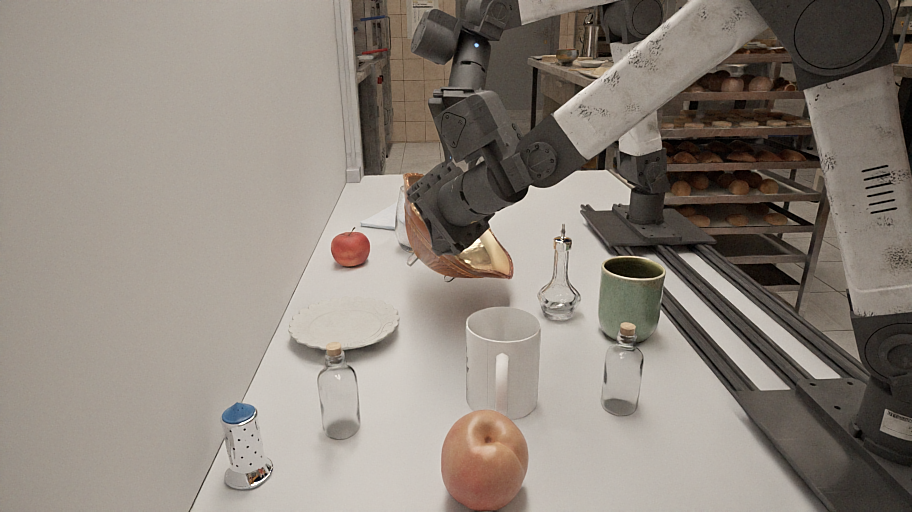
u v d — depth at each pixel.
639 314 0.737
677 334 0.789
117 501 0.397
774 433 0.558
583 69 2.884
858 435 0.535
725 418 0.622
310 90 1.110
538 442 0.590
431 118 5.866
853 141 0.451
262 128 0.776
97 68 0.387
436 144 5.854
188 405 0.516
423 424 0.618
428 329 0.810
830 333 2.253
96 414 0.375
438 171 0.710
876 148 0.446
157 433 0.457
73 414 0.351
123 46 0.422
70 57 0.358
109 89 0.401
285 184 0.893
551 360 0.732
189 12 0.543
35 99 0.325
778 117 2.049
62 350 0.342
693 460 0.563
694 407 0.640
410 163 5.074
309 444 0.591
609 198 1.398
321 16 1.255
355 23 4.332
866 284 0.476
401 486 0.536
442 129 0.623
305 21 1.082
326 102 1.288
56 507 0.333
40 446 0.321
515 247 1.101
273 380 0.698
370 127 3.758
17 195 0.308
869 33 0.409
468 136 0.609
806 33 0.426
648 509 0.507
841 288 2.627
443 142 0.889
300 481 0.543
